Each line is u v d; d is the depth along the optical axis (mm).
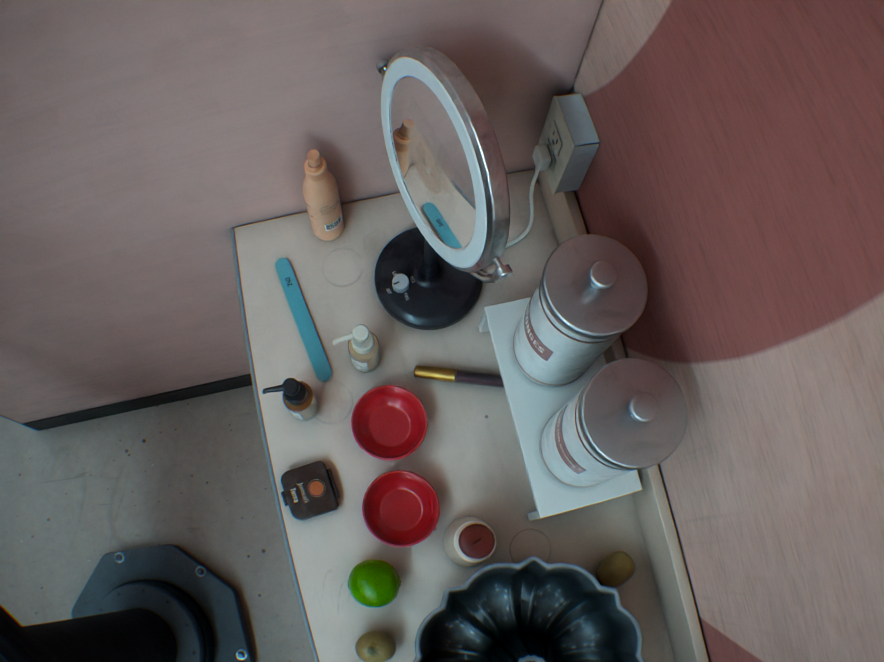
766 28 433
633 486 808
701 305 636
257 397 865
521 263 958
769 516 576
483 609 811
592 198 853
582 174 853
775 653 591
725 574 683
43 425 1535
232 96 666
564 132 790
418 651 710
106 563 1460
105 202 766
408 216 960
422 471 863
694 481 725
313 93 705
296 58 642
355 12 604
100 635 1021
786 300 497
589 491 801
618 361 620
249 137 745
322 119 756
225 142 739
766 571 594
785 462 538
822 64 388
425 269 882
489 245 602
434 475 864
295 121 744
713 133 544
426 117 608
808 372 485
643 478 827
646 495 827
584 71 778
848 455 450
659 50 593
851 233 405
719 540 686
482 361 912
